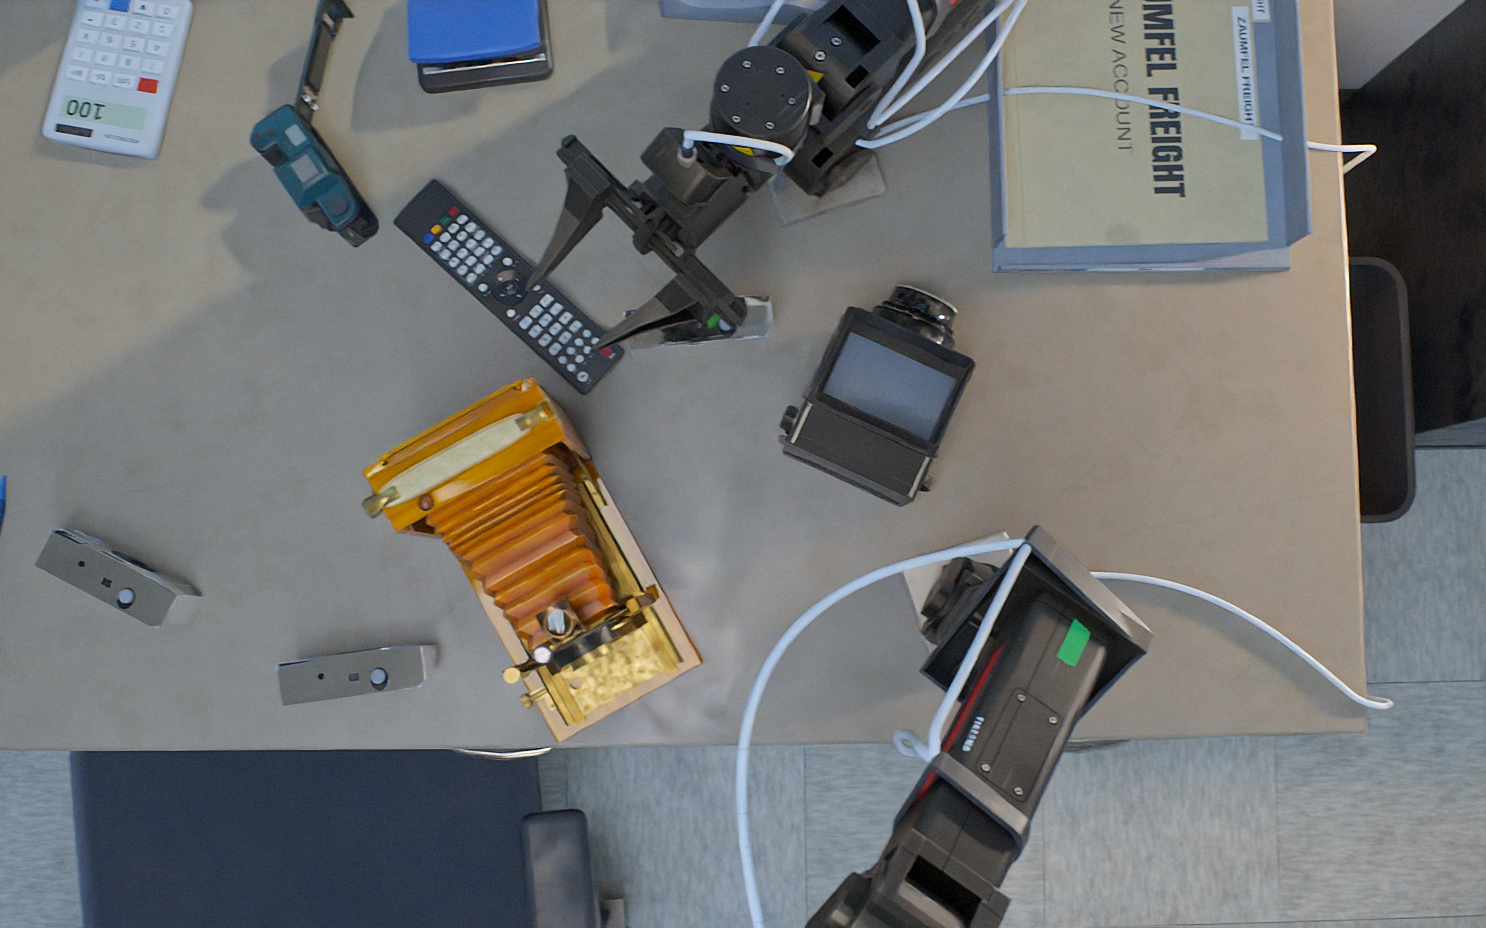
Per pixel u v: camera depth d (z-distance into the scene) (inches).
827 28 42.62
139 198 53.91
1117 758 80.99
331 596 52.84
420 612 52.77
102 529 53.07
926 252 53.54
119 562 50.56
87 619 52.84
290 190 50.91
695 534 52.89
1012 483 52.93
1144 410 53.08
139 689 52.65
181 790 62.92
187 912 62.56
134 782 62.96
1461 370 68.35
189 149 54.02
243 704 52.59
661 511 52.96
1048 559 34.52
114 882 62.67
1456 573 81.55
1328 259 53.42
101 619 52.84
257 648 52.73
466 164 53.90
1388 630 81.36
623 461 53.09
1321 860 80.51
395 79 54.14
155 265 53.73
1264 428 53.00
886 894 28.64
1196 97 53.47
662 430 53.16
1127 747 81.03
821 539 52.85
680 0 52.45
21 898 80.89
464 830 62.72
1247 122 53.39
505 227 53.72
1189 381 53.14
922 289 50.22
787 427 49.44
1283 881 80.45
